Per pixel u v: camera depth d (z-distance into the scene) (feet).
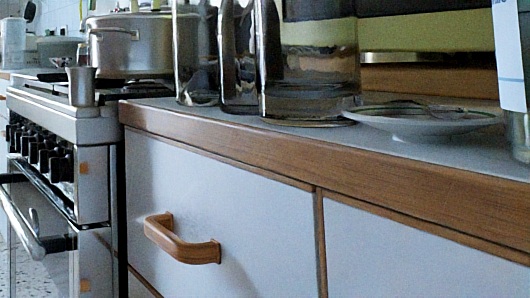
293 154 1.298
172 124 1.906
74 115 2.417
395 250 1.053
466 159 0.993
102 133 2.433
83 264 2.355
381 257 1.084
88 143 2.409
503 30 0.921
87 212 2.383
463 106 1.316
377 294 1.092
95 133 2.422
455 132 1.111
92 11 8.908
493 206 0.850
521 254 0.834
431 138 1.161
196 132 1.744
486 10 1.360
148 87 2.924
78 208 2.374
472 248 0.910
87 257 2.363
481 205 0.868
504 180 0.840
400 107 1.357
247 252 1.516
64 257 2.567
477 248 0.899
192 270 1.811
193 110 1.909
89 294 2.351
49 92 3.992
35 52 9.489
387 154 1.054
